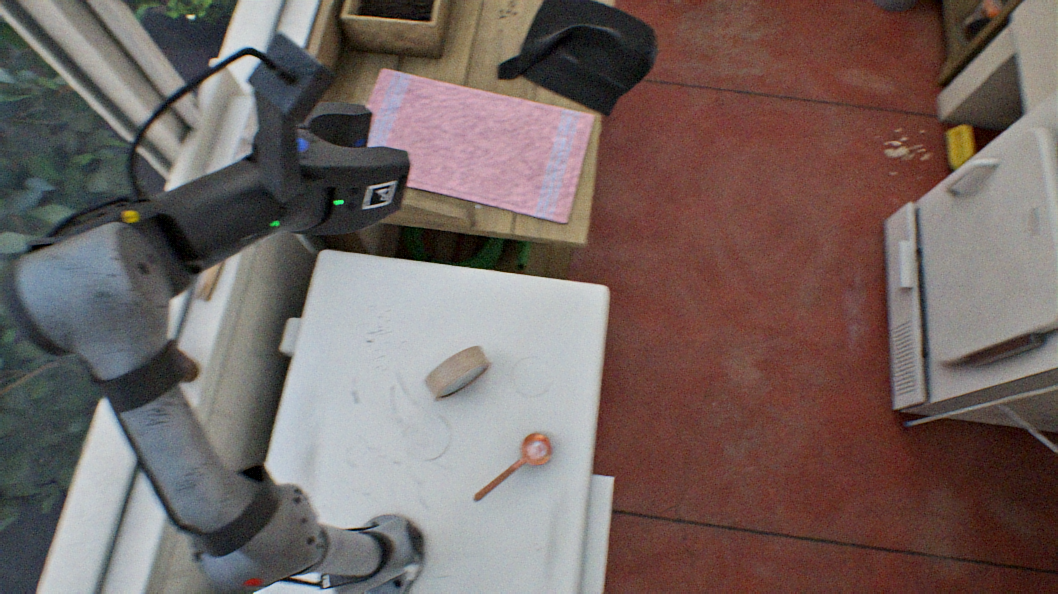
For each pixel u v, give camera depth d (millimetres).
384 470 949
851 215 2017
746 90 2166
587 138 1110
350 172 530
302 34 1085
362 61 1169
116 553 824
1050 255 1271
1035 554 1696
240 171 498
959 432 1801
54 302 360
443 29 1162
